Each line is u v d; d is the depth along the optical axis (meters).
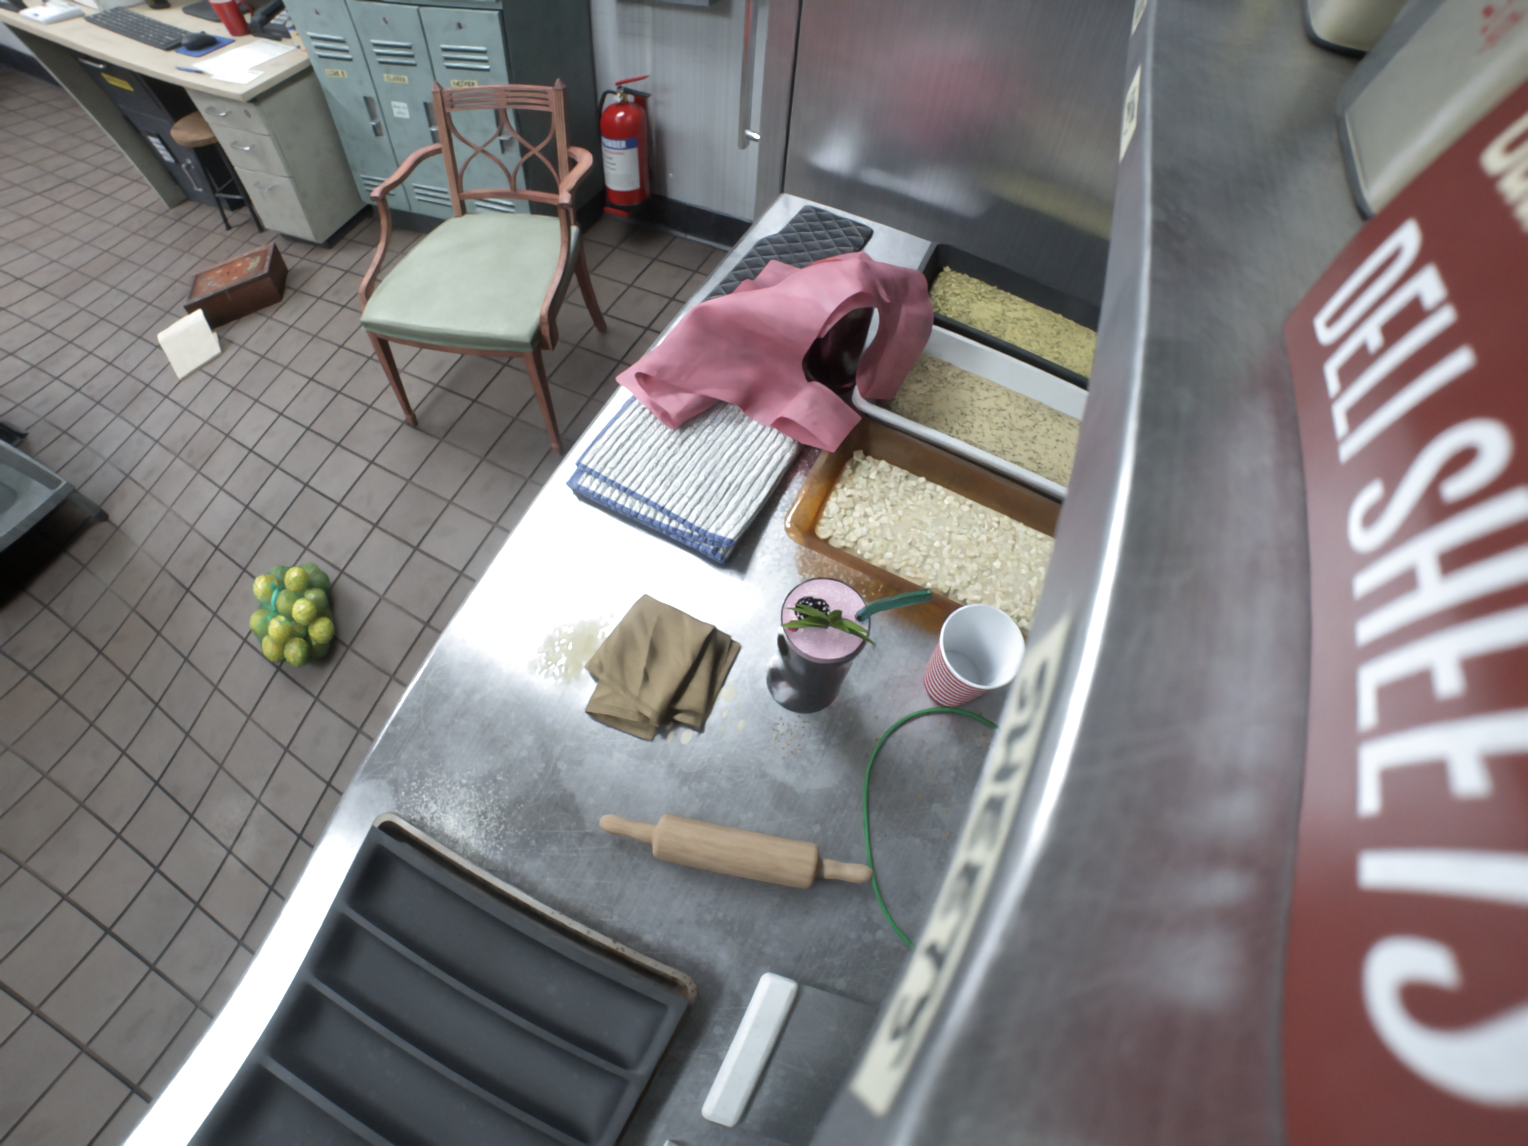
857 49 0.840
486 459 1.867
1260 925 0.080
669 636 0.672
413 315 1.485
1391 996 0.062
